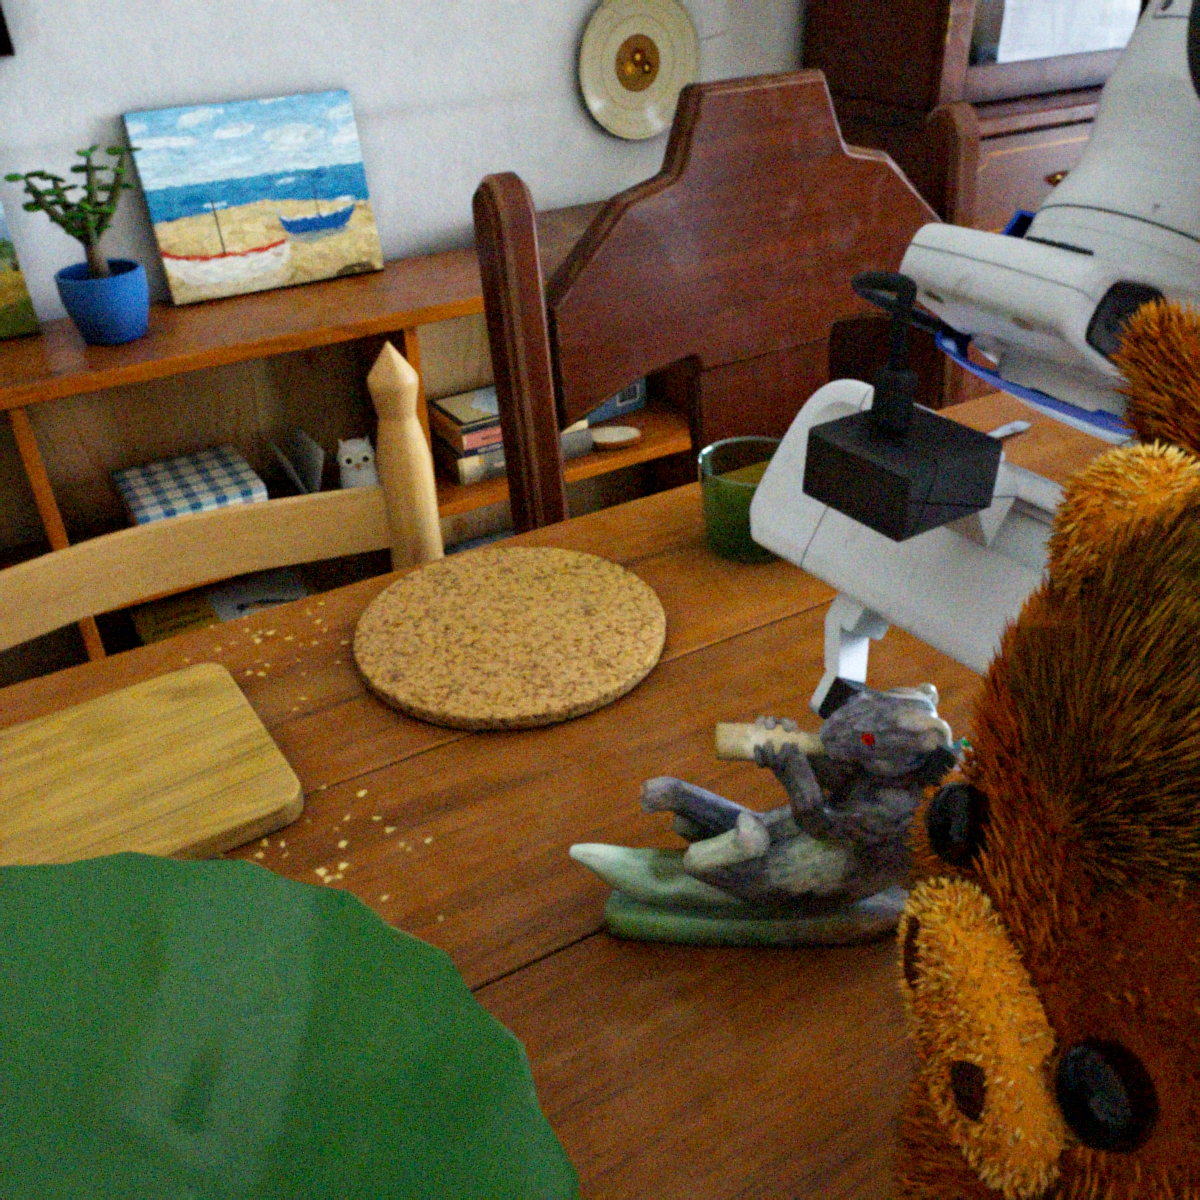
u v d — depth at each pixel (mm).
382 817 528
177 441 1647
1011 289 317
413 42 1585
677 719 584
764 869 433
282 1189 293
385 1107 281
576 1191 233
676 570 713
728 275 862
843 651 429
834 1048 415
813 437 341
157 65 1440
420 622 652
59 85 1397
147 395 1596
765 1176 375
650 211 806
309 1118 294
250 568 741
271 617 681
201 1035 310
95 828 508
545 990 442
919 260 342
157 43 1429
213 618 1677
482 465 1710
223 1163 301
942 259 335
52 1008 312
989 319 334
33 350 1392
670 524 765
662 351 855
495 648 627
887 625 436
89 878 318
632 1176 376
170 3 1417
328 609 686
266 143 1521
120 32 1404
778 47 1882
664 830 515
